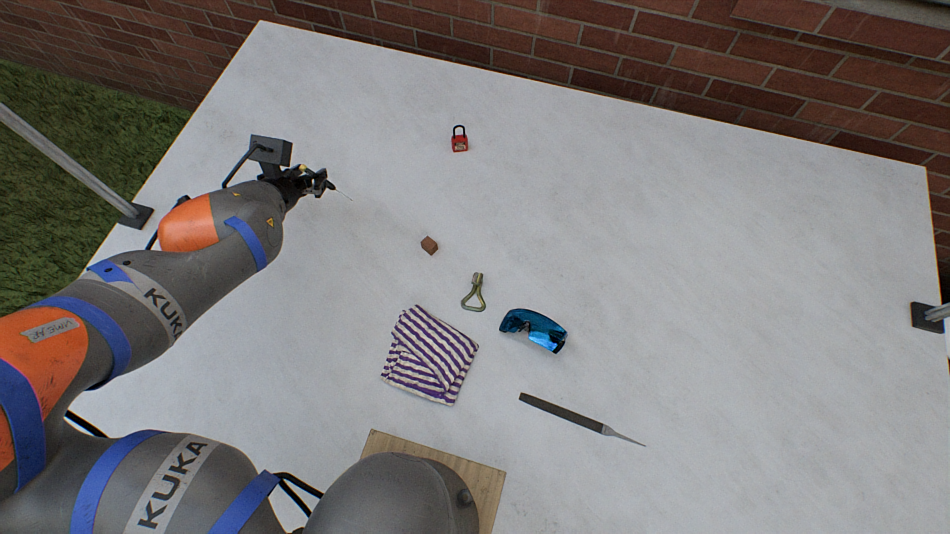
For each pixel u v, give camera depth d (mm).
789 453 925
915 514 881
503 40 1438
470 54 1526
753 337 1021
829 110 1302
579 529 870
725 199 1166
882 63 1149
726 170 1202
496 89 1312
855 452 926
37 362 453
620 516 879
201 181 1183
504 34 1418
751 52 1227
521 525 872
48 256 2039
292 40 1388
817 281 1076
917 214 1150
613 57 1369
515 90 1311
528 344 1013
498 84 1320
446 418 950
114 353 529
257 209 730
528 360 999
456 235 1122
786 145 1235
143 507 437
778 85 1284
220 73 2054
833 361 1000
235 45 1856
